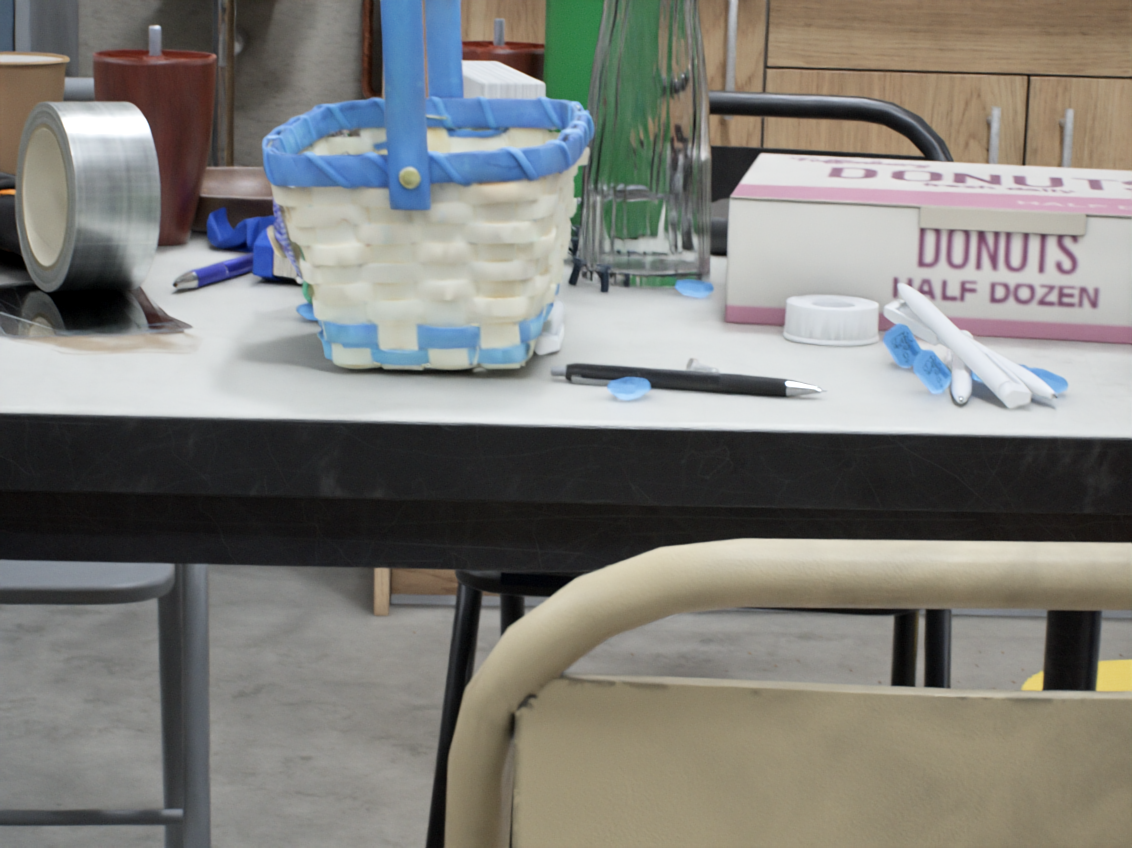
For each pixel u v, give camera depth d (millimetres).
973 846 911
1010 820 909
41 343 1459
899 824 910
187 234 1815
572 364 1395
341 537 1355
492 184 1352
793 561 885
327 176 1358
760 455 1310
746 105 2464
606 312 1604
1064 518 1363
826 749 906
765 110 2464
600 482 1310
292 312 1574
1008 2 3550
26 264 1632
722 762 909
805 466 1312
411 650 3539
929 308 1442
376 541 1356
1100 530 1365
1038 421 1335
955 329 1419
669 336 1533
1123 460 1315
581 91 1865
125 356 1430
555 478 1309
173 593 2397
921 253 1557
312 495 1308
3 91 1844
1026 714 902
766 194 1575
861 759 906
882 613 2114
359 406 1324
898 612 2117
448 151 1526
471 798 932
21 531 1350
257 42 4120
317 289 1393
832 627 3698
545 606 900
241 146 4150
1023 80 3571
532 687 905
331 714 3274
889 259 1560
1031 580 890
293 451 1303
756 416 1327
